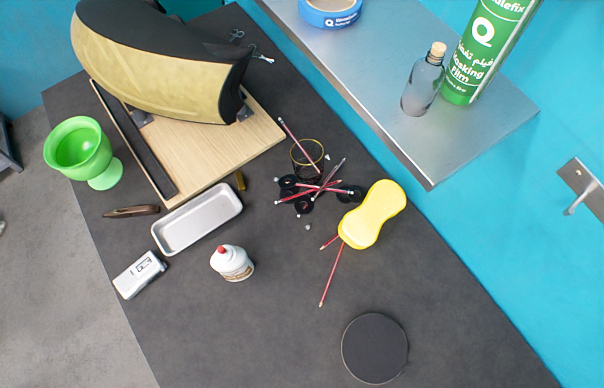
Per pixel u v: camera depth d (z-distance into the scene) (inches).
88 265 66.12
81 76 40.93
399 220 34.42
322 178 36.06
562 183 19.15
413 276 32.16
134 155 35.47
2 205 70.49
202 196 33.61
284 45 42.58
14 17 61.94
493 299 32.17
